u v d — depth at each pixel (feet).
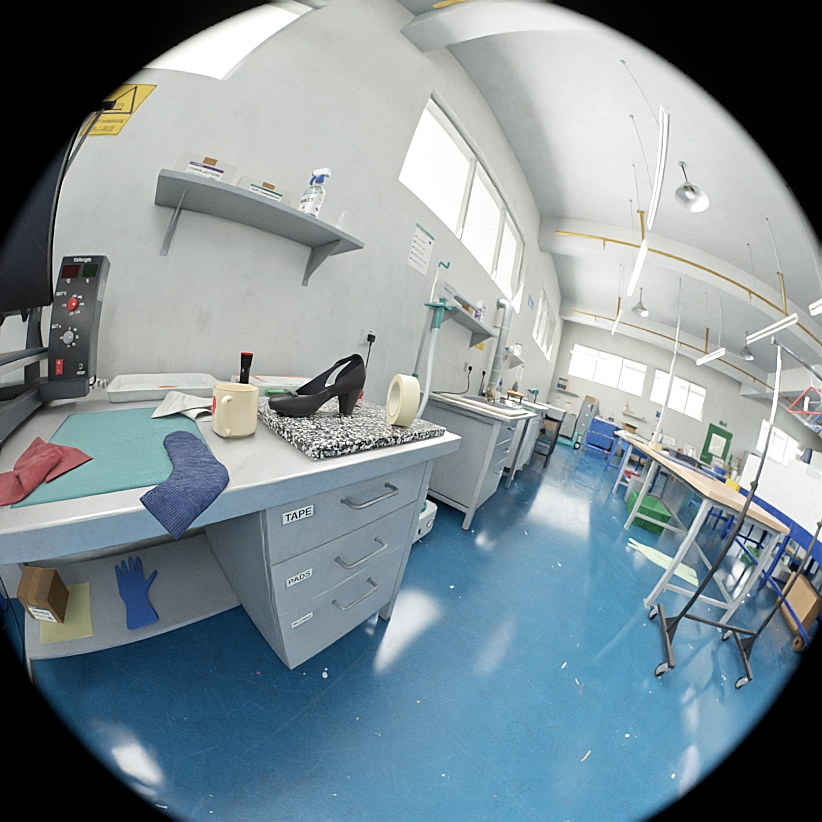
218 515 0.764
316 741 1.185
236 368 2.775
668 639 1.916
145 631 1.137
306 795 0.572
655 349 19.348
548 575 4.269
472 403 5.295
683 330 13.632
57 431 0.516
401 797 0.727
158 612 1.413
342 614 1.988
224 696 1.267
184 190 1.047
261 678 1.661
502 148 5.377
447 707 1.802
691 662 1.494
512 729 1.476
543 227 10.140
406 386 1.773
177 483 0.651
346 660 2.225
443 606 3.347
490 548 4.979
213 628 1.966
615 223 7.718
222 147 1.246
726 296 5.128
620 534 6.143
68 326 0.586
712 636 1.748
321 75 1.181
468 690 2.029
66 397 0.726
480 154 4.837
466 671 2.295
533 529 5.972
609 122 2.459
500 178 5.944
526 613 3.308
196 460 0.823
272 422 1.437
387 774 0.973
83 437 0.620
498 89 2.976
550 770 0.846
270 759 0.829
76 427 0.646
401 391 1.780
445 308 4.117
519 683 2.095
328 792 0.667
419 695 1.934
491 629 2.985
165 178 0.805
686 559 4.666
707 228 3.738
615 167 4.377
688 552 5.046
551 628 2.983
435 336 4.187
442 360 6.639
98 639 0.662
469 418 5.370
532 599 3.622
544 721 1.509
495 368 8.759
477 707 1.801
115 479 0.542
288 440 1.331
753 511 1.749
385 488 1.905
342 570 1.784
